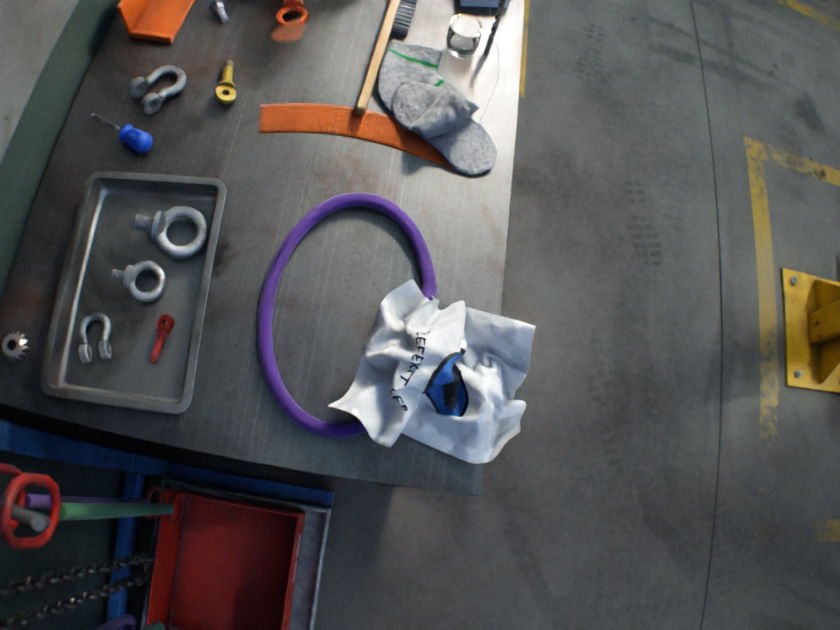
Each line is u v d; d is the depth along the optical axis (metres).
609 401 1.669
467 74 0.896
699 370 1.728
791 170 2.007
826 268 1.902
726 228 1.886
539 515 1.557
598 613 1.492
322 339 0.755
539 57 1.993
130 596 1.346
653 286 1.789
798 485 1.657
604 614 1.493
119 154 0.796
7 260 0.723
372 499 1.523
